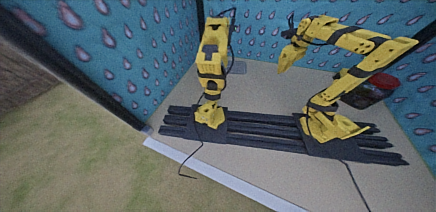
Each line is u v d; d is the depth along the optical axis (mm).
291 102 462
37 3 169
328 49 500
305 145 324
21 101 1798
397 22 377
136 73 351
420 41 375
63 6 191
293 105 453
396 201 266
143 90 394
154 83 433
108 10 247
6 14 138
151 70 402
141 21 321
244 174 319
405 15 361
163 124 436
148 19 339
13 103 1739
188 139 358
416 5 341
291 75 565
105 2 239
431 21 352
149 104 439
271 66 621
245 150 358
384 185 285
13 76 1679
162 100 506
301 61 578
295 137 362
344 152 305
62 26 196
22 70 1732
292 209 271
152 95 441
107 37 259
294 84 525
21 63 1709
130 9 287
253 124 380
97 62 254
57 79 2079
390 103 414
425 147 314
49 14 181
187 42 563
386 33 404
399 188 280
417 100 353
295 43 329
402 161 289
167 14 400
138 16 310
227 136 363
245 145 357
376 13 380
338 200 273
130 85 344
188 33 550
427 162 304
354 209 262
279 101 469
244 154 351
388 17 377
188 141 388
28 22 166
